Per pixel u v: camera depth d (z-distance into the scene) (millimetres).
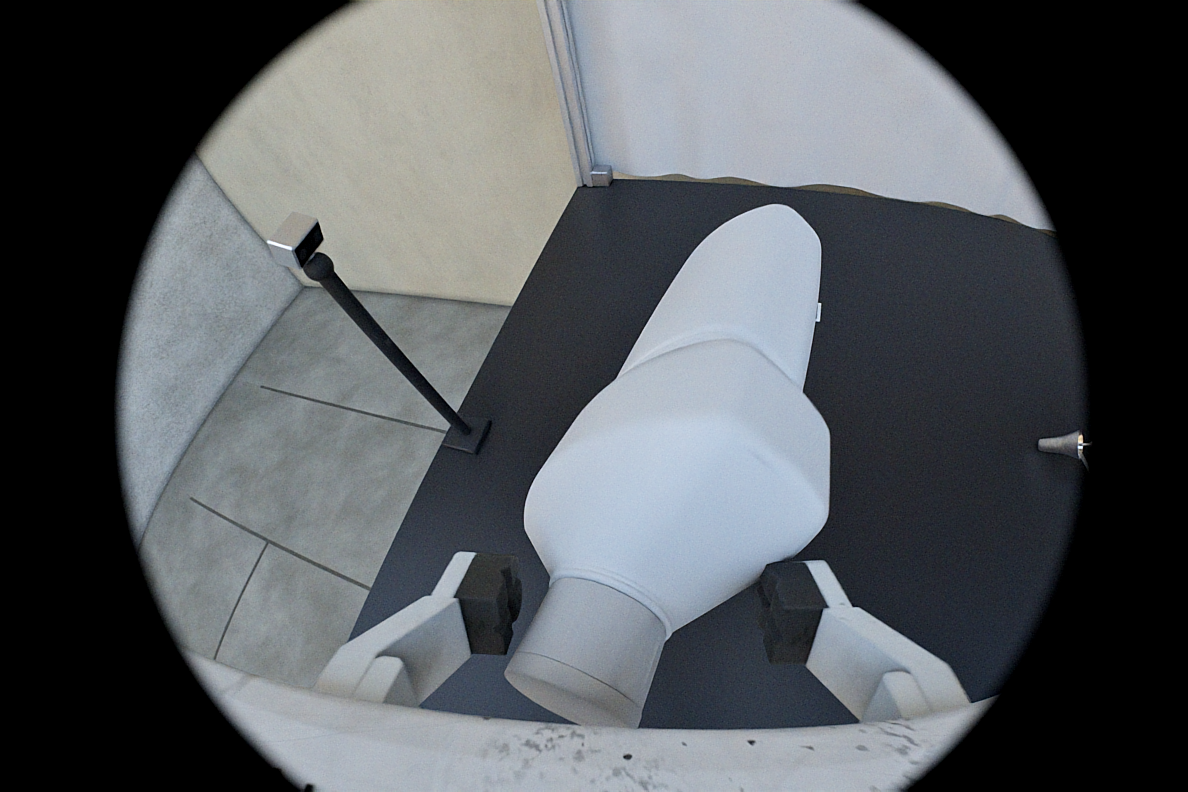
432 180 1371
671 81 773
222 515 1536
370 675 66
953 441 543
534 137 1142
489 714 464
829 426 585
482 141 1194
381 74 1062
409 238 1663
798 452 93
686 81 758
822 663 83
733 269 163
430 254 1716
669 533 91
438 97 1097
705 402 91
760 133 804
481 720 54
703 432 87
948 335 629
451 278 1819
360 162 1371
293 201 1634
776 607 87
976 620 430
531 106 1062
